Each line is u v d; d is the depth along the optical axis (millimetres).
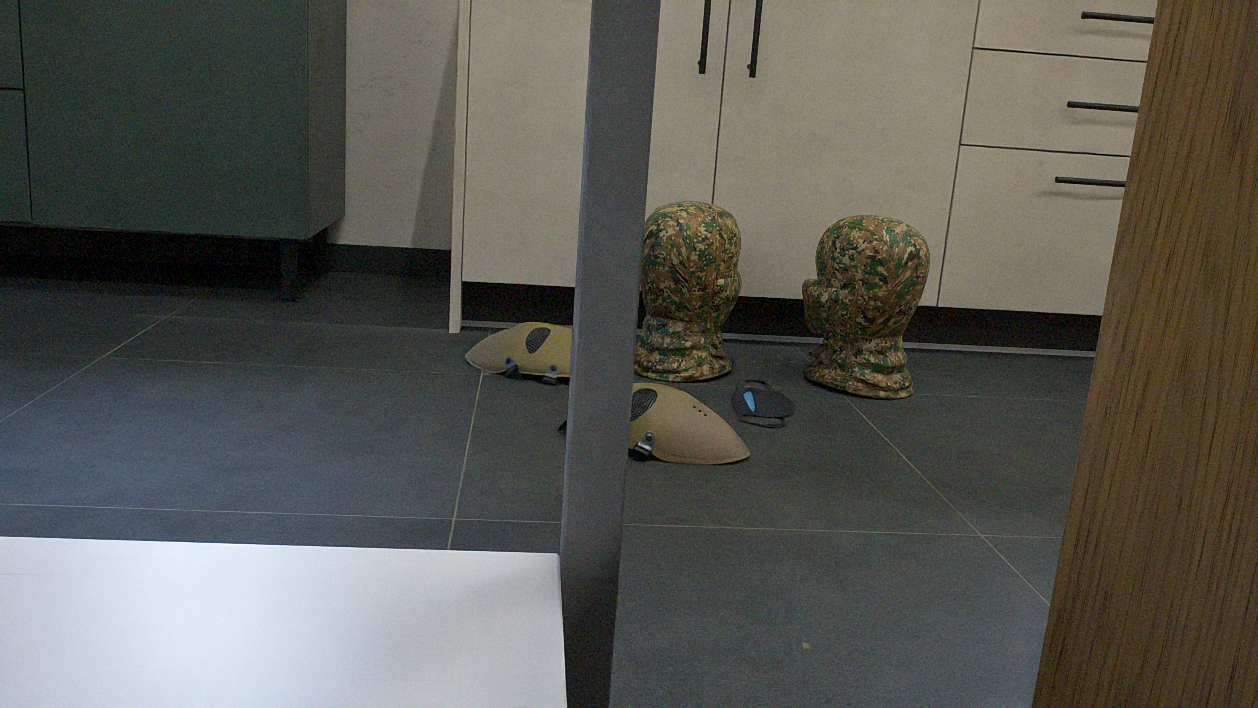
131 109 2046
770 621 1000
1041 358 2189
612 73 491
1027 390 1922
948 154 2044
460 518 1184
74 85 2027
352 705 426
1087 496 681
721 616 1003
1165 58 618
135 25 2010
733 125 1997
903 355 1834
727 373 1891
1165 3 620
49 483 1198
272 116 2071
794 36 1966
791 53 1973
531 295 2110
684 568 1099
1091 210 2095
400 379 1709
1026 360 2161
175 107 2052
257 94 2058
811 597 1054
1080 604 683
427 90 2513
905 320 1795
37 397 1492
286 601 505
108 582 510
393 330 2034
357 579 532
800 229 2056
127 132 2055
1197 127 585
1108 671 647
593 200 505
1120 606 637
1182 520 582
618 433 534
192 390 1575
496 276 2029
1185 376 585
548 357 1752
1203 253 575
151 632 469
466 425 1505
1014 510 1327
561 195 2002
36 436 1341
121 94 2038
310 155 2133
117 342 1809
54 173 2063
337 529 1133
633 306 519
